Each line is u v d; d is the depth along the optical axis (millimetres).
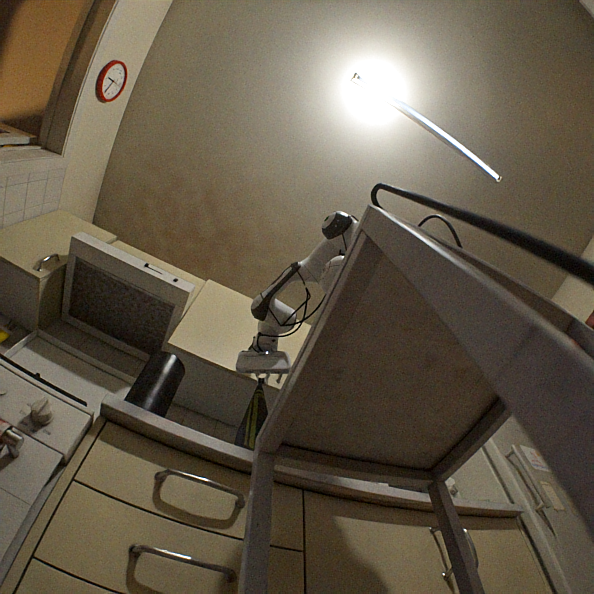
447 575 502
